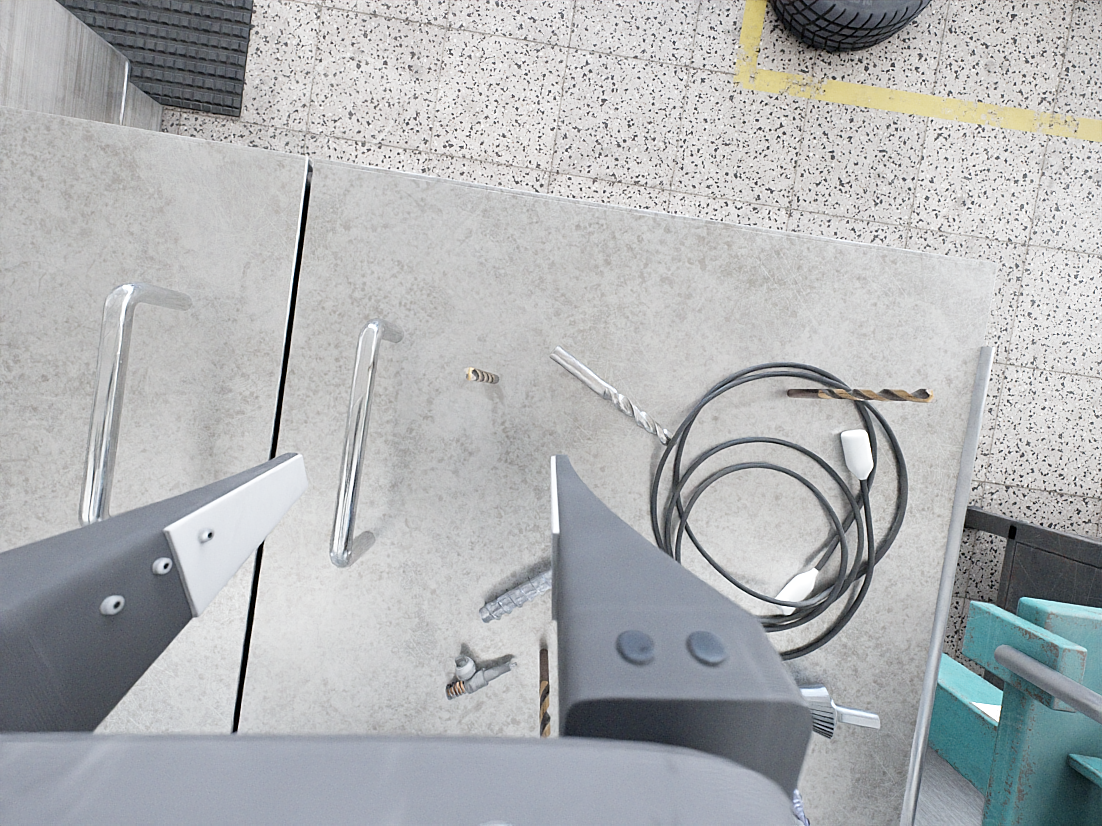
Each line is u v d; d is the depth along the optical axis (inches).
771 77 40.60
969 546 42.17
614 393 10.71
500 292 11.01
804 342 11.16
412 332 11.01
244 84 40.00
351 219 10.91
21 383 10.92
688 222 11.03
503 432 11.12
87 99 33.13
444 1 40.03
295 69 40.02
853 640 11.40
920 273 11.15
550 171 40.60
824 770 11.49
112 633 2.74
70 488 11.01
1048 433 41.95
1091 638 16.33
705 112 40.64
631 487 11.20
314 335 10.98
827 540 11.31
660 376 11.13
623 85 40.46
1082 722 16.41
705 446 11.20
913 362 11.21
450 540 11.18
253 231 10.89
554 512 3.38
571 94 40.42
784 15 39.25
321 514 11.11
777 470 11.12
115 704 2.79
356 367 9.25
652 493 11.02
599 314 11.06
